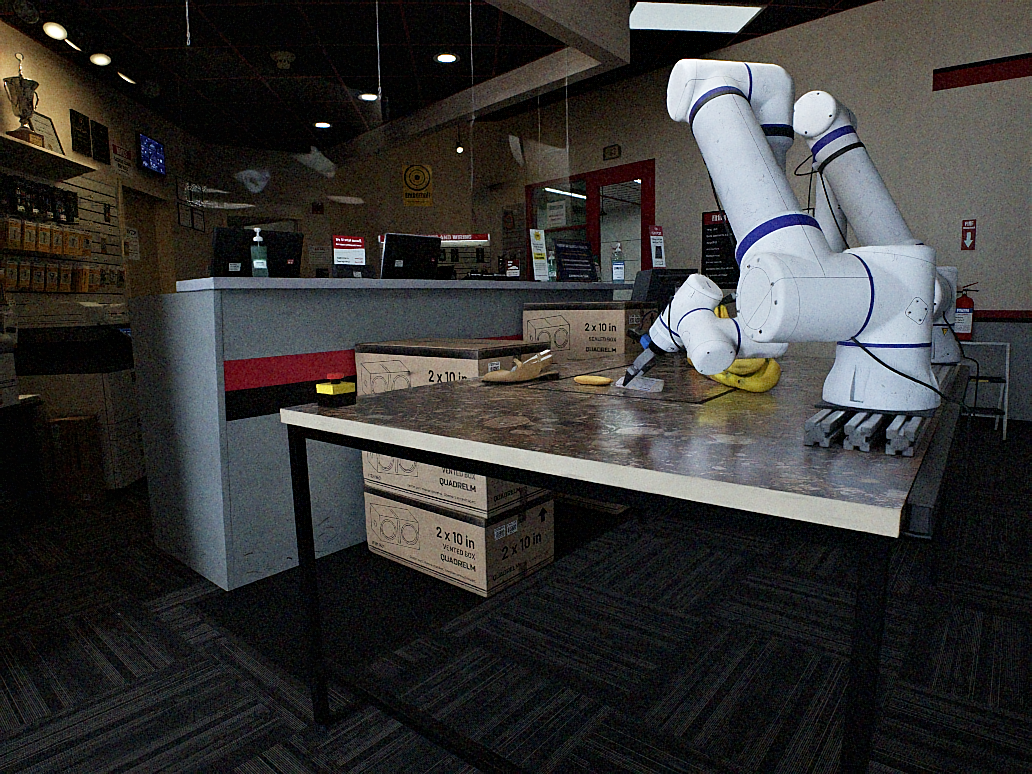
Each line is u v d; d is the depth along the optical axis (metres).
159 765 1.461
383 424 1.258
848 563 2.544
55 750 1.500
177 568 2.630
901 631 2.001
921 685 1.708
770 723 1.586
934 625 2.026
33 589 2.416
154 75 4.508
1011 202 4.704
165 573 2.579
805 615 2.136
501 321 3.399
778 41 5.808
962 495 1.069
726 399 1.477
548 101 7.918
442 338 2.887
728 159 1.204
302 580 1.540
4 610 2.235
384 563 2.658
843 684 1.736
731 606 2.222
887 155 5.256
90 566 2.647
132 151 4.998
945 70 4.861
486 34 4.052
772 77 1.338
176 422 2.522
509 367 2.325
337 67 4.544
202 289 2.125
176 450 2.561
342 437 1.351
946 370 1.628
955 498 3.305
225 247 2.472
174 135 5.765
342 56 4.341
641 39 6.018
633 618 2.160
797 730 1.554
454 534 2.398
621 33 3.982
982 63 4.693
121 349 3.956
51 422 3.434
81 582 2.486
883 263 1.029
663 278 2.756
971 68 4.745
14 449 3.180
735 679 1.785
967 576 2.373
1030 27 4.459
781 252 1.043
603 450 1.001
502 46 4.256
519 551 2.455
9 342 2.988
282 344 2.406
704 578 2.456
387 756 1.503
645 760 1.472
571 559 2.676
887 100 5.197
